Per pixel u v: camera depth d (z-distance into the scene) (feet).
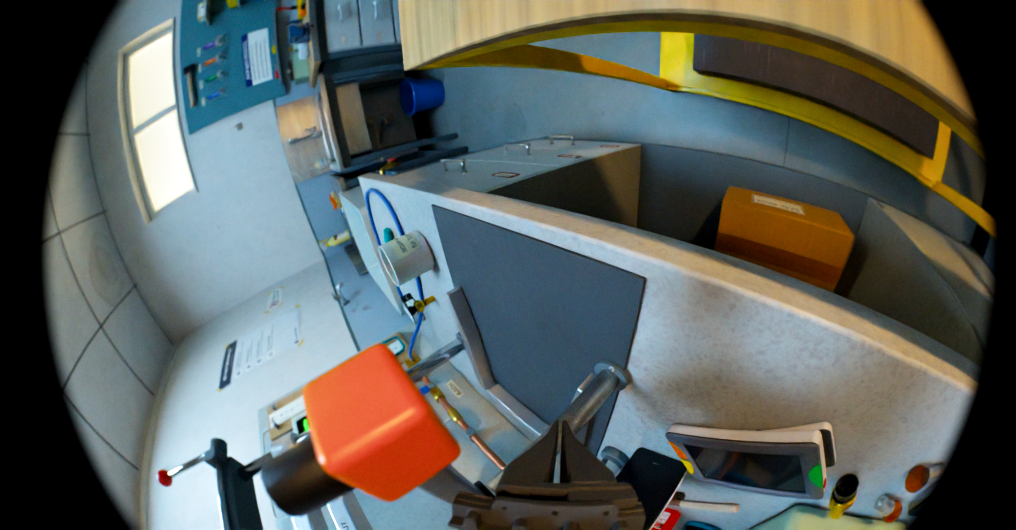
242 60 2.836
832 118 1.051
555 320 0.846
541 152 2.490
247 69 3.026
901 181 0.754
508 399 1.536
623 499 0.246
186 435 1.335
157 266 2.520
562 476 0.398
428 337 2.943
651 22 0.302
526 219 0.768
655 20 0.277
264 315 3.964
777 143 1.825
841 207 1.256
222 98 2.862
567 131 3.778
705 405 0.531
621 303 0.610
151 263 2.367
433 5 0.517
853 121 0.892
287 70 3.553
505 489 0.291
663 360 0.592
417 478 0.207
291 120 4.302
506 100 4.336
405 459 0.189
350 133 4.283
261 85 3.441
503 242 0.873
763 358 0.381
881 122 0.581
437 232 1.299
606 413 0.864
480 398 2.281
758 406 0.409
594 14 0.302
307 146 4.797
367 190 2.089
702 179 2.282
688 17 0.231
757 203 1.640
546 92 3.690
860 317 0.233
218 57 2.301
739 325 0.409
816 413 0.286
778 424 0.369
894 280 0.571
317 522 0.628
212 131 3.009
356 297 4.298
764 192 1.839
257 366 2.773
